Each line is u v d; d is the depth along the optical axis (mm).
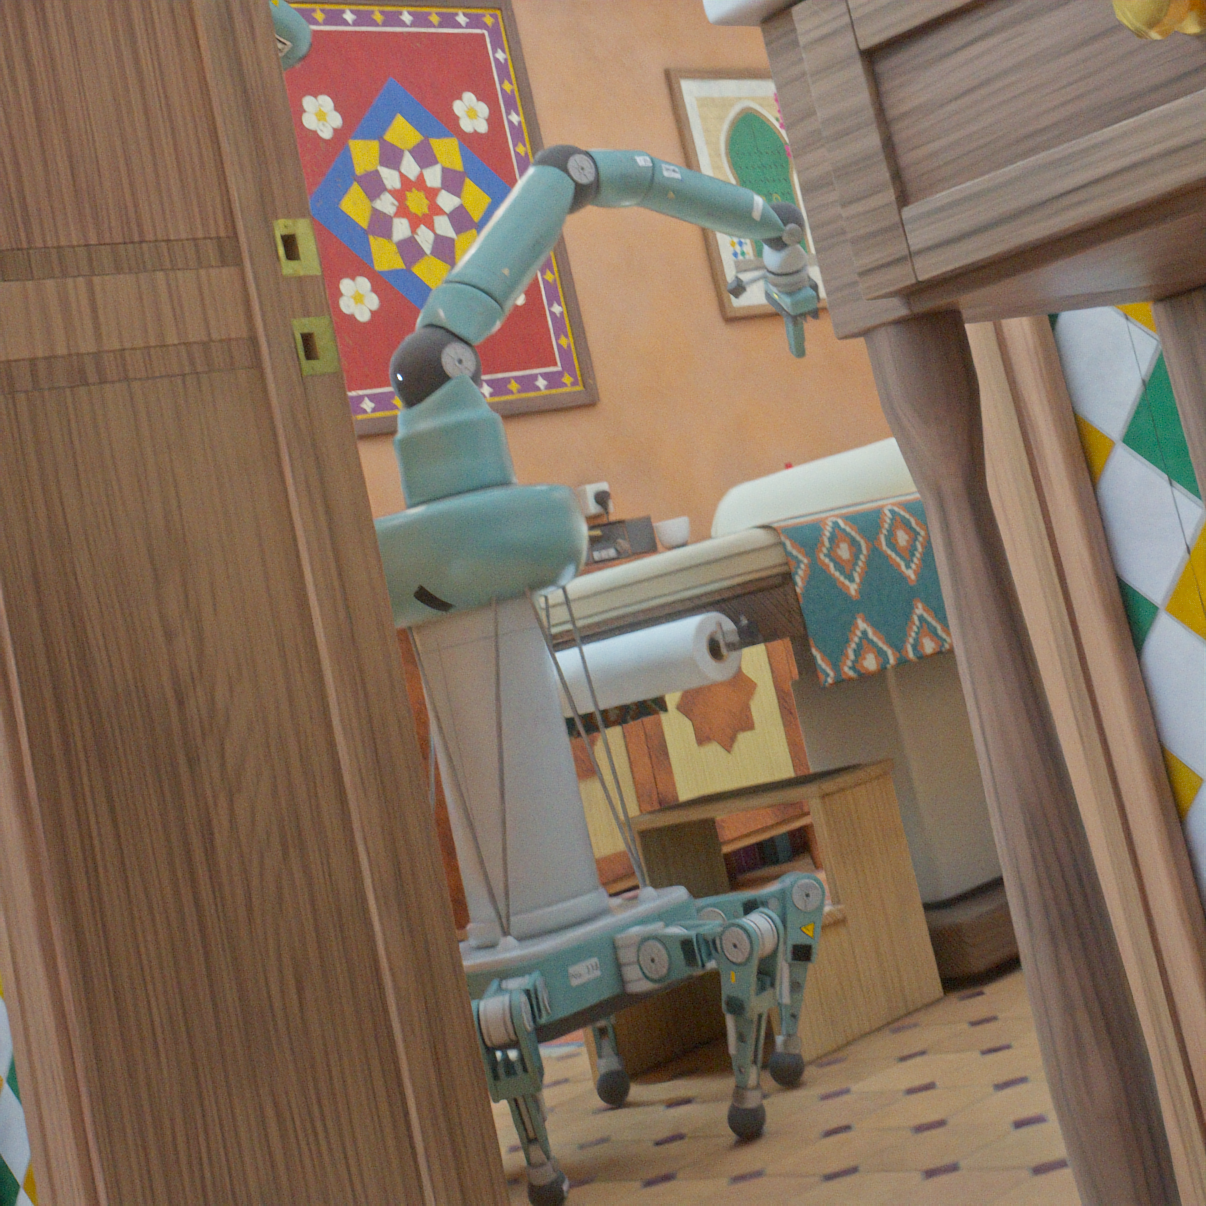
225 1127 1858
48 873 1819
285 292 2142
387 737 2076
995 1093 2704
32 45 2029
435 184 5714
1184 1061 1102
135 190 2060
